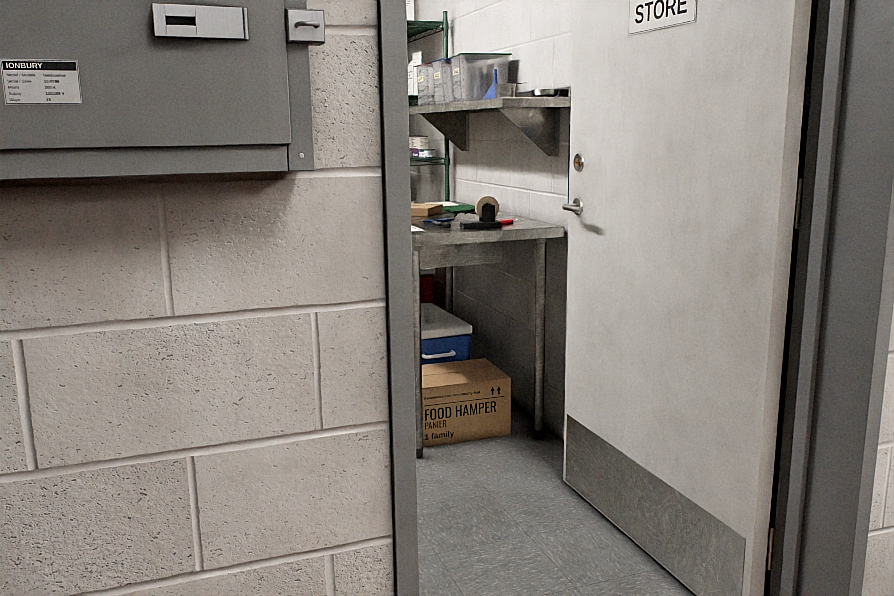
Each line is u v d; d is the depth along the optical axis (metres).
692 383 2.046
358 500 1.257
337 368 1.202
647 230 2.181
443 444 3.166
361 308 1.196
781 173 1.690
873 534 1.682
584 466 2.641
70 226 1.039
